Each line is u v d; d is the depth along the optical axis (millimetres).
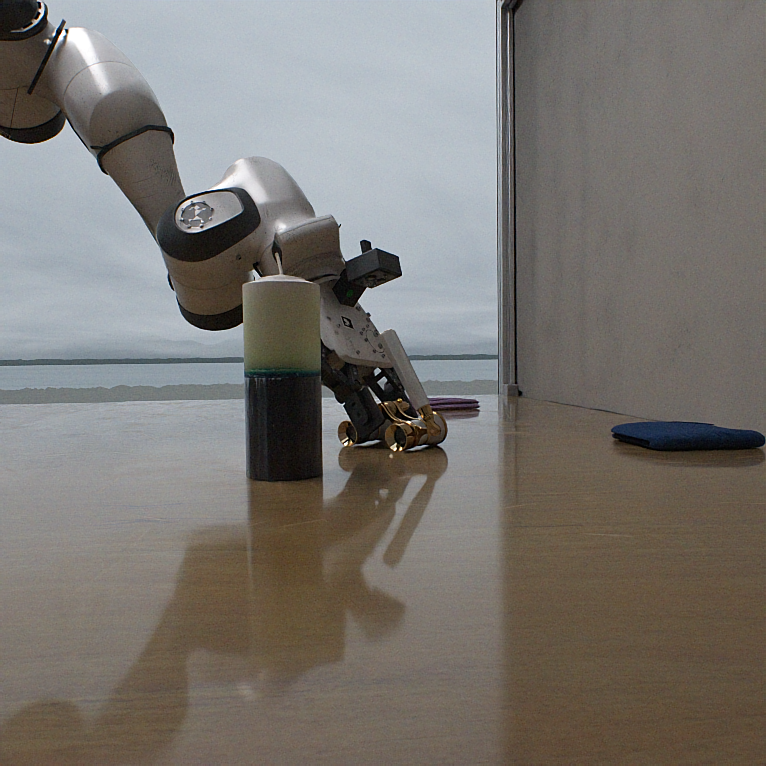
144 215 813
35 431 807
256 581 249
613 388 1018
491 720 152
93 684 171
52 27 782
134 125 756
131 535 318
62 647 194
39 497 410
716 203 748
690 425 627
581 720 151
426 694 164
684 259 817
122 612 220
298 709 158
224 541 305
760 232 674
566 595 231
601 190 1045
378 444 644
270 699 162
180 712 157
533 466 503
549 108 1265
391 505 376
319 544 298
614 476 457
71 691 168
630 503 373
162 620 213
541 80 1294
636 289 928
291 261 651
